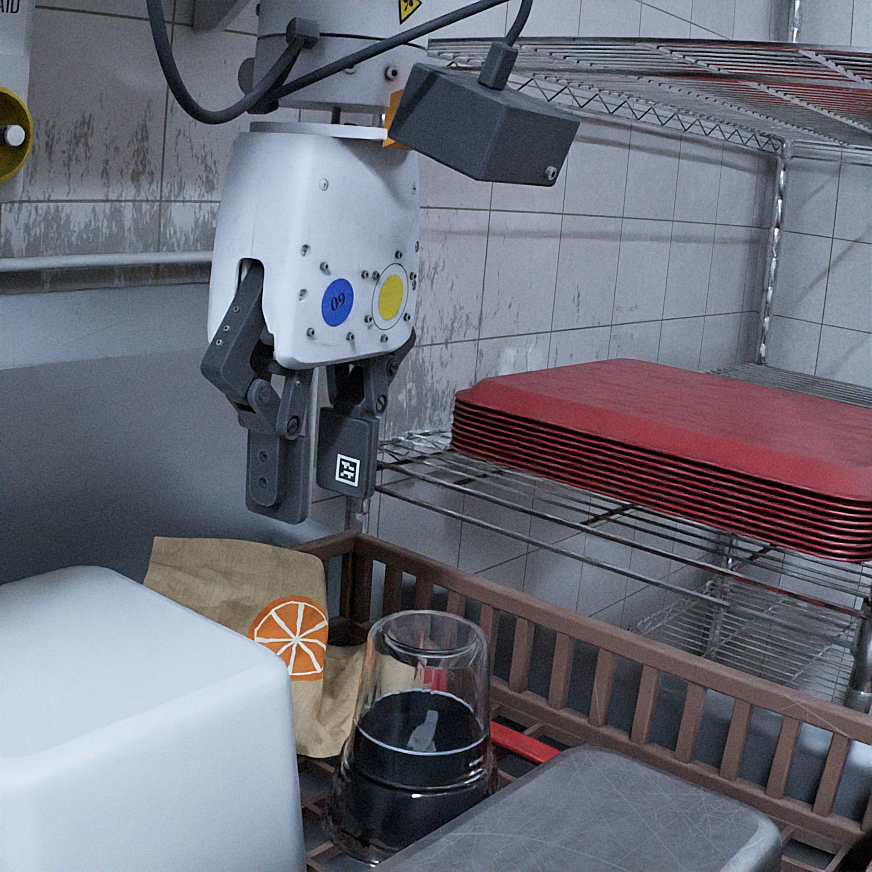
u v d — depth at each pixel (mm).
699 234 1618
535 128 395
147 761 428
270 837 498
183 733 443
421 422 1184
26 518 755
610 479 944
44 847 386
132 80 804
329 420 505
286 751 501
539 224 1279
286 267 415
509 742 676
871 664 719
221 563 747
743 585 1918
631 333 1511
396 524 1188
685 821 454
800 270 1771
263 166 416
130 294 833
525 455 1003
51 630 503
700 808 465
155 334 828
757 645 1912
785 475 841
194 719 449
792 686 1871
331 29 406
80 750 403
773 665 1894
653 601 1772
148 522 848
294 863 516
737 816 458
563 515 1470
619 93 1298
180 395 848
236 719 469
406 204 468
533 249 1280
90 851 406
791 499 832
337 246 431
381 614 882
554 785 480
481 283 1214
